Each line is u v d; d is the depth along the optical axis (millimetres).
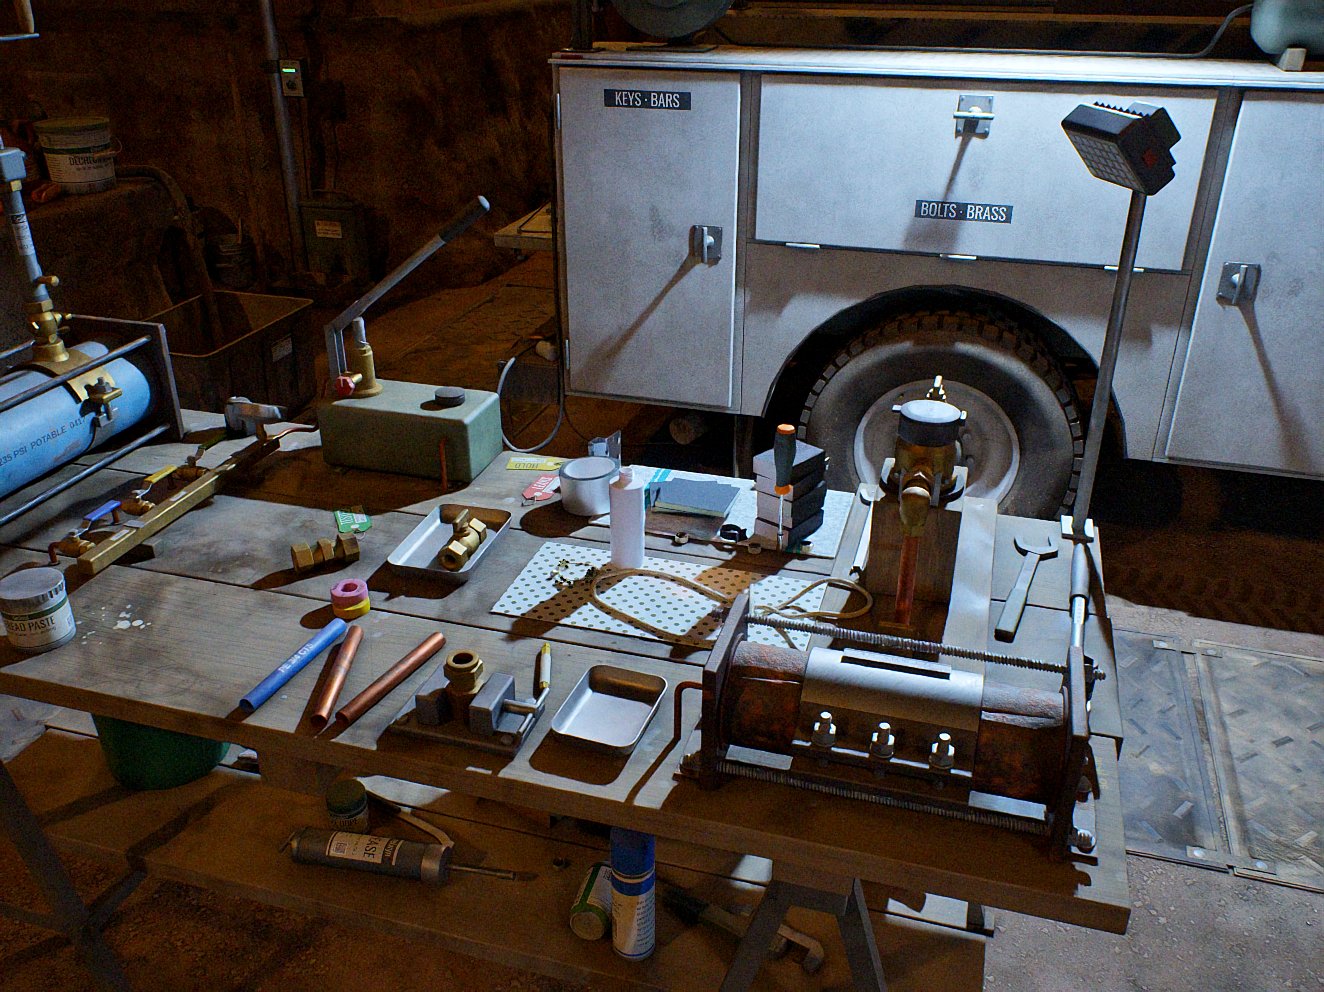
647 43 3218
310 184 6157
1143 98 2667
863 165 2915
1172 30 4017
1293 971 2131
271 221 6345
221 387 4114
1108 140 1529
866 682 1254
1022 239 2880
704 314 3213
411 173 6051
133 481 2043
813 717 1249
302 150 6116
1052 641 1587
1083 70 2698
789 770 1237
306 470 2085
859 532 1792
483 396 2065
